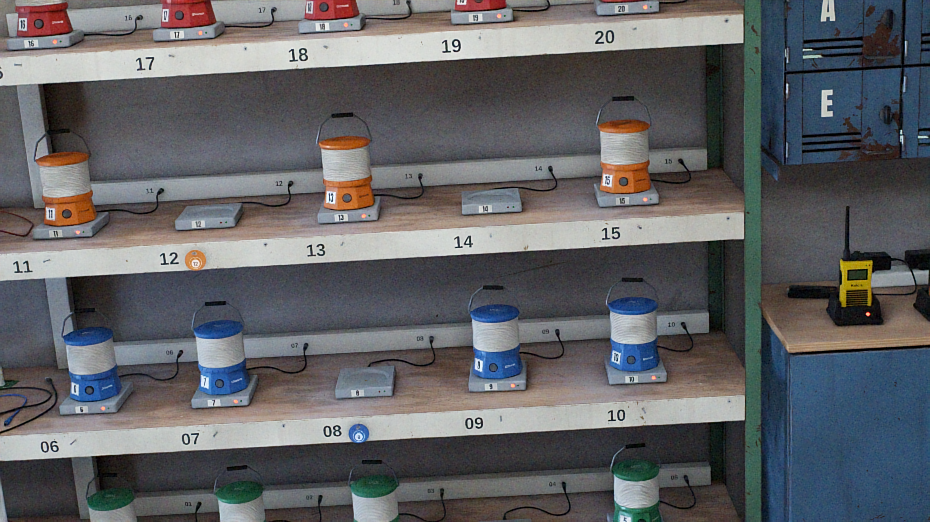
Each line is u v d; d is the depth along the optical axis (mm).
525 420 2561
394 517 2755
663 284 2912
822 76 2522
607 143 2544
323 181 2571
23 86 2752
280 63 2380
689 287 2914
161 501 2998
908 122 2545
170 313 2925
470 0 2455
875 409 2548
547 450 3014
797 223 2877
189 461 3017
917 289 2780
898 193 2860
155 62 2379
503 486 2992
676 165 2801
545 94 2800
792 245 2890
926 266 2803
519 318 2930
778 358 2636
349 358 2875
